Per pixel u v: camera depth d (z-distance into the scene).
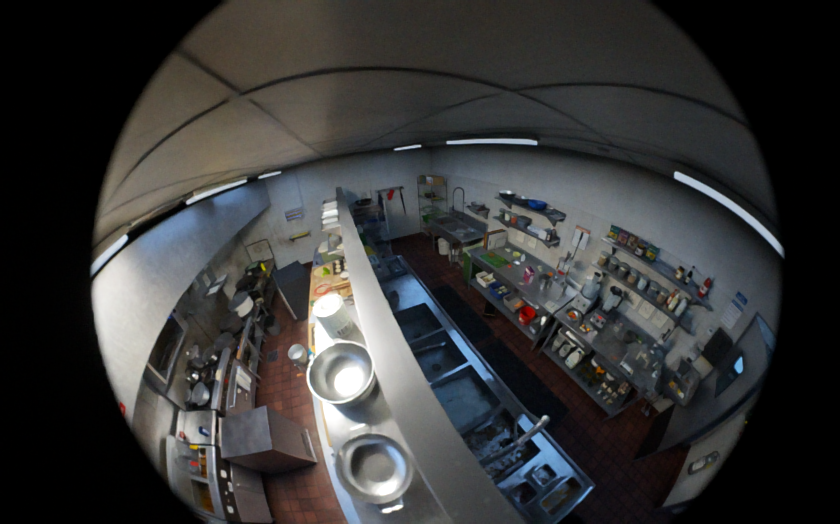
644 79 0.093
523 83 0.296
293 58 0.123
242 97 0.145
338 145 1.588
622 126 0.367
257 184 2.775
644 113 0.201
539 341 2.560
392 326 0.605
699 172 0.290
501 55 0.189
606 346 1.601
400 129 1.152
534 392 2.102
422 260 4.964
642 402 1.458
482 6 0.078
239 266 3.297
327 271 2.862
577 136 0.846
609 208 1.720
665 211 1.104
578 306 2.061
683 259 1.012
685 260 0.990
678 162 0.389
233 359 1.624
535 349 2.677
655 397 1.254
